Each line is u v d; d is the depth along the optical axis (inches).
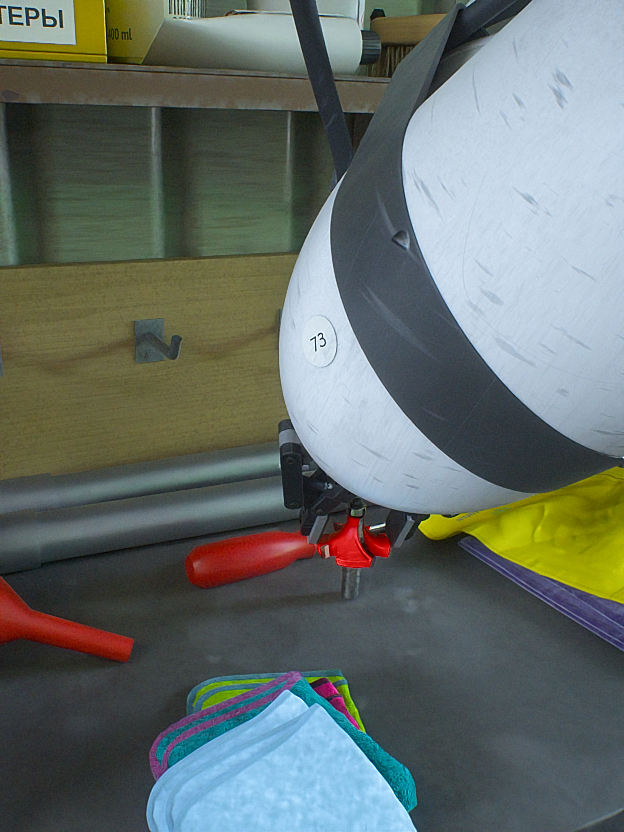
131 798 15.52
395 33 23.71
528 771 16.53
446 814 15.47
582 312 6.03
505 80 6.24
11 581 21.99
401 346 7.10
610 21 5.51
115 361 25.90
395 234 6.96
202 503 23.78
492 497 8.21
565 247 5.88
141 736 16.99
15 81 15.49
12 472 25.77
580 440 7.03
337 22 19.08
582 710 18.24
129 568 22.80
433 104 7.17
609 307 5.91
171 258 25.86
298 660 19.44
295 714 15.60
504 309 6.37
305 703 15.74
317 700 15.92
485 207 6.26
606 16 5.55
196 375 27.28
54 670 18.77
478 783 16.19
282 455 17.80
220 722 15.85
